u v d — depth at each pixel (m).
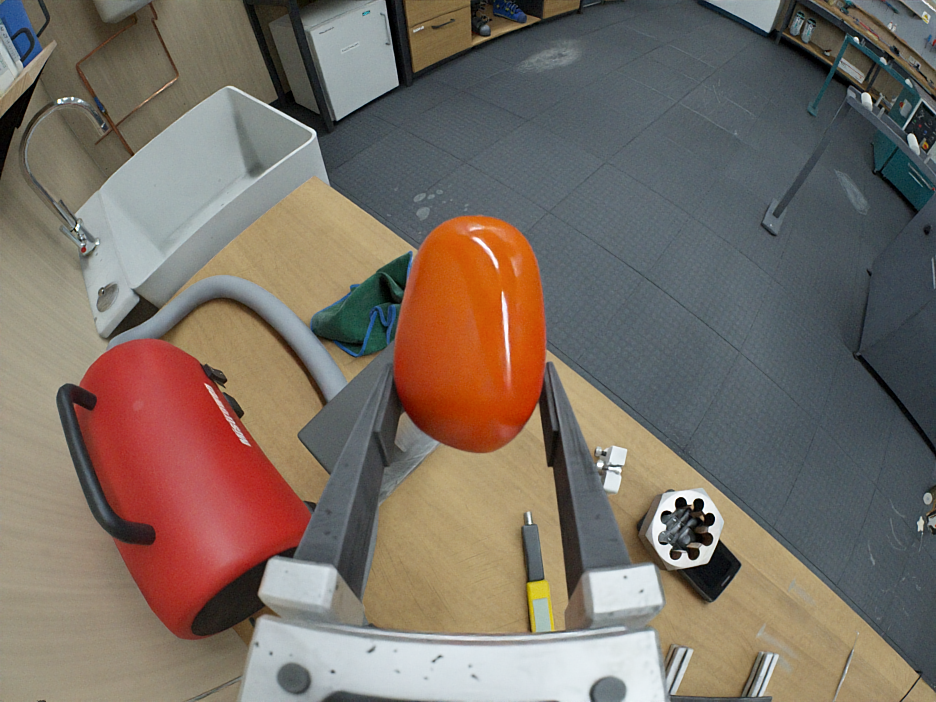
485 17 2.339
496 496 0.406
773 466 1.224
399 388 0.127
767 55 2.780
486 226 0.113
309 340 0.452
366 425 0.118
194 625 0.210
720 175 1.855
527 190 1.784
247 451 0.305
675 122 2.053
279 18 1.654
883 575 0.938
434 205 1.757
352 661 0.054
